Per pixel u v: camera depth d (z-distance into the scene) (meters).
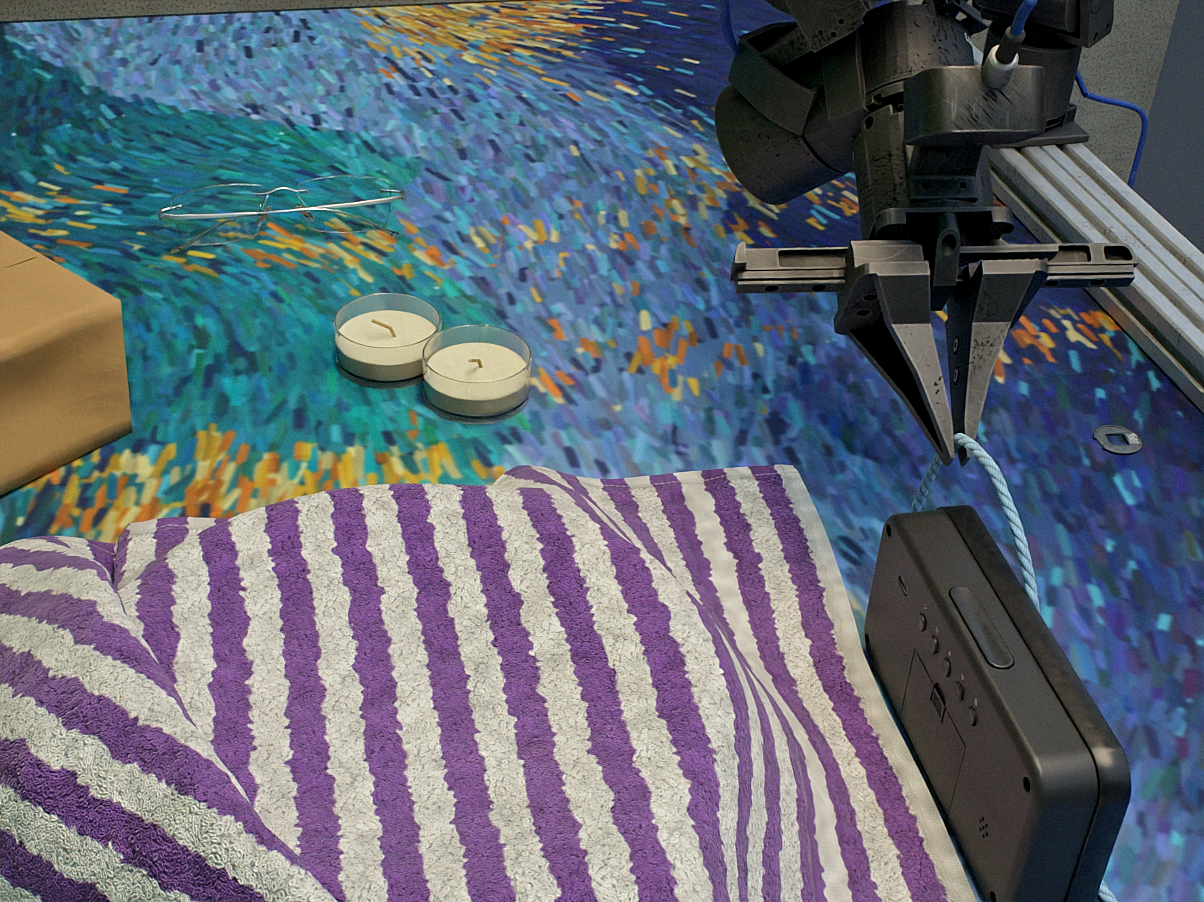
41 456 0.784
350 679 0.593
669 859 0.521
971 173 0.685
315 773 0.553
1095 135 2.009
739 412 0.864
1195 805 0.656
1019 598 0.629
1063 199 1.018
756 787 0.581
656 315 0.939
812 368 0.902
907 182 0.687
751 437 0.846
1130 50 1.952
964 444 0.660
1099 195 1.025
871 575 0.762
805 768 0.626
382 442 0.826
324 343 0.897
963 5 0.715
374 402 0.854
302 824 0.528
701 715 0.573
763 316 0.944
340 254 0.976
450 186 1.054
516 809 0.542
